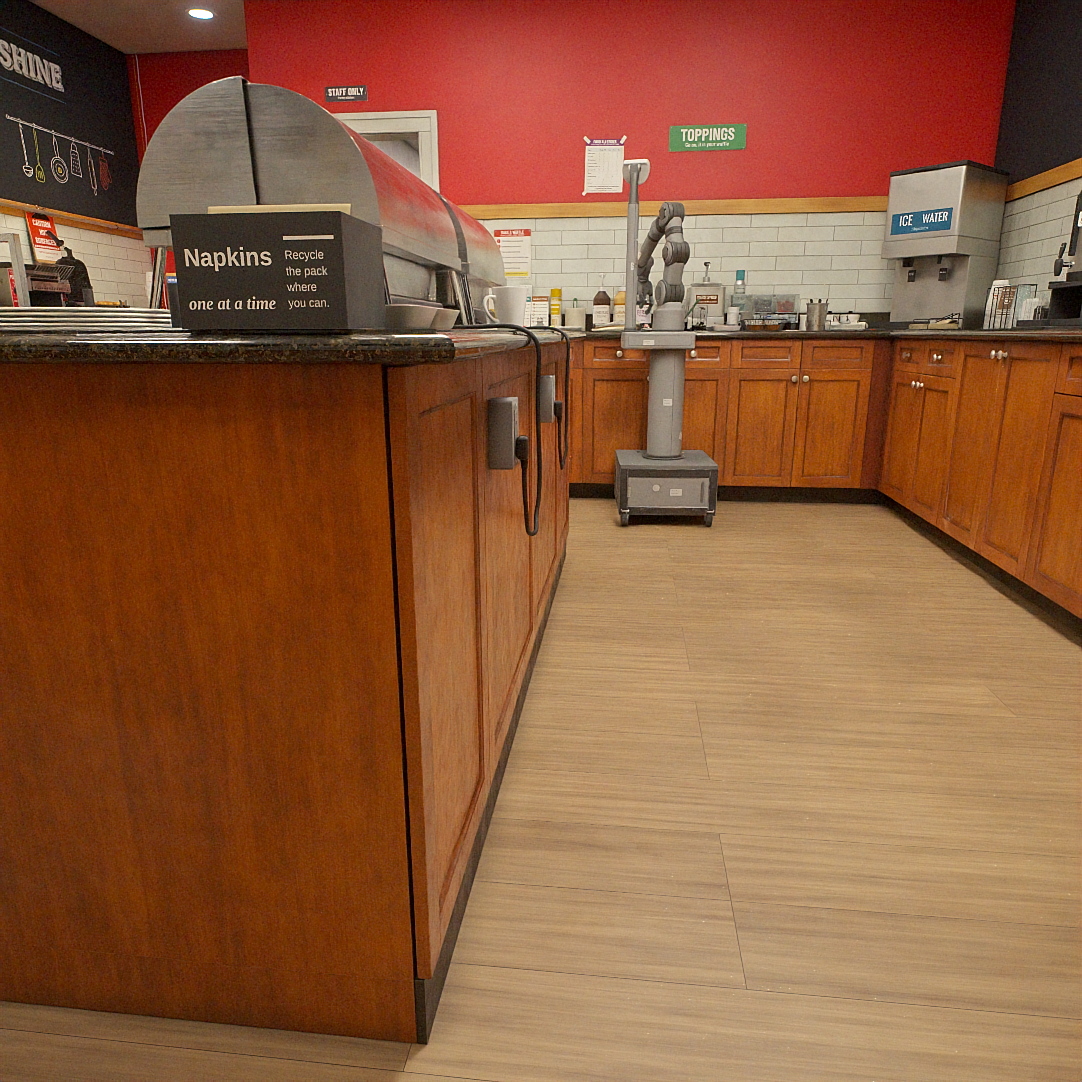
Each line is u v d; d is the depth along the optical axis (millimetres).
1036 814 1507
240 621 895
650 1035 1036
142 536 882
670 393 3722
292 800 949
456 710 1138
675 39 4225
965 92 4131
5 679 953
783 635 2398
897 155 4242
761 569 3064
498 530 1475
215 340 786
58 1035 1038
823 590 2814
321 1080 975
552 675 2123
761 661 2210
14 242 2537
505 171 4495
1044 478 2450
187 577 888
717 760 1700
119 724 950
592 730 1830
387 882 963
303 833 959
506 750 1674
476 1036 1035
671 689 2038
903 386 3748
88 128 4968
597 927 1224
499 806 1537
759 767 1672
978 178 3744
